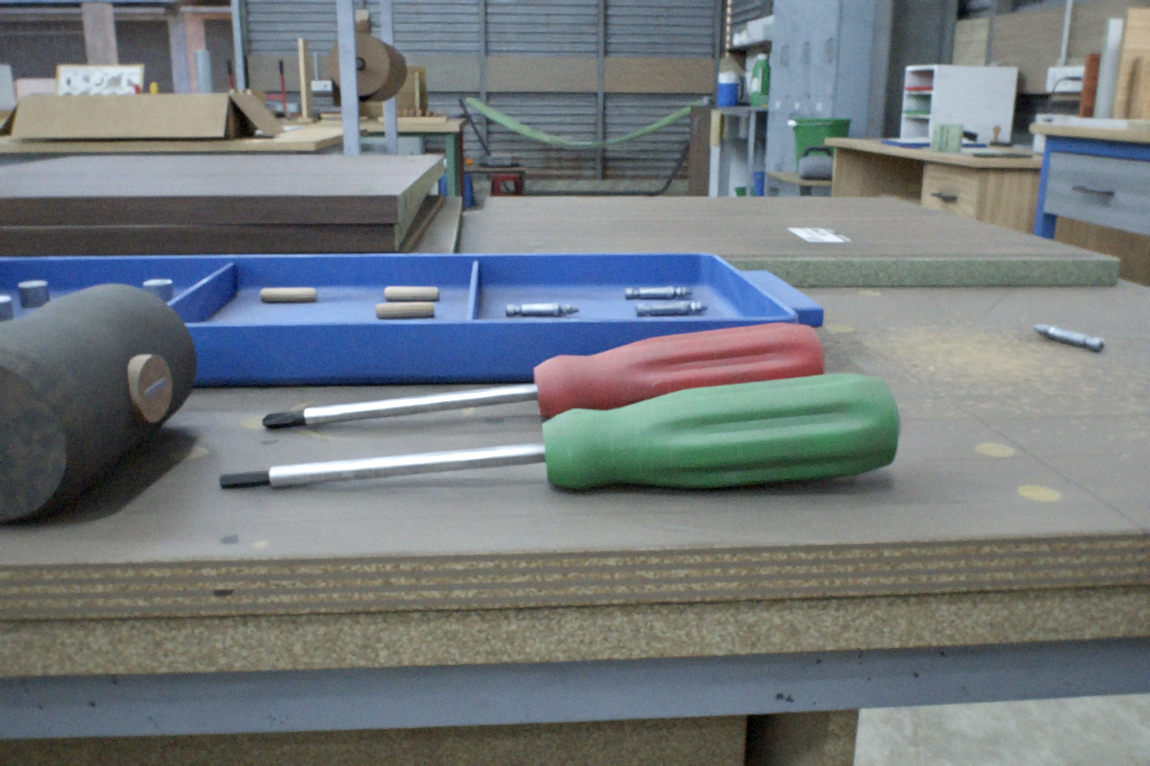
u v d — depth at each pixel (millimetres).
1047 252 668
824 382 305
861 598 279
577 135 9648
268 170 780
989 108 3964
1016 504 296
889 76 4700
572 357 365
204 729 307
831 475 301
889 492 305
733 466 297
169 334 333
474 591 267
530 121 9556
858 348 480
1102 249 3052
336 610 266
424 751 428
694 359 361
